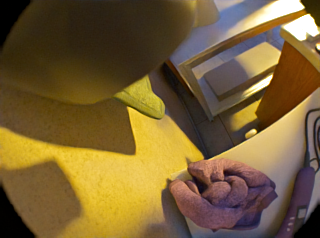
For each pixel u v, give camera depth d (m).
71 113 0.133
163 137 0.364
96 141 0.152
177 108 0.787
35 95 0.089
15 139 0.054
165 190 0.227
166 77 1.117
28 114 0.075
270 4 0.241
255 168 0.162
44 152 0.079
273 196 0.101
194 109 1.121
